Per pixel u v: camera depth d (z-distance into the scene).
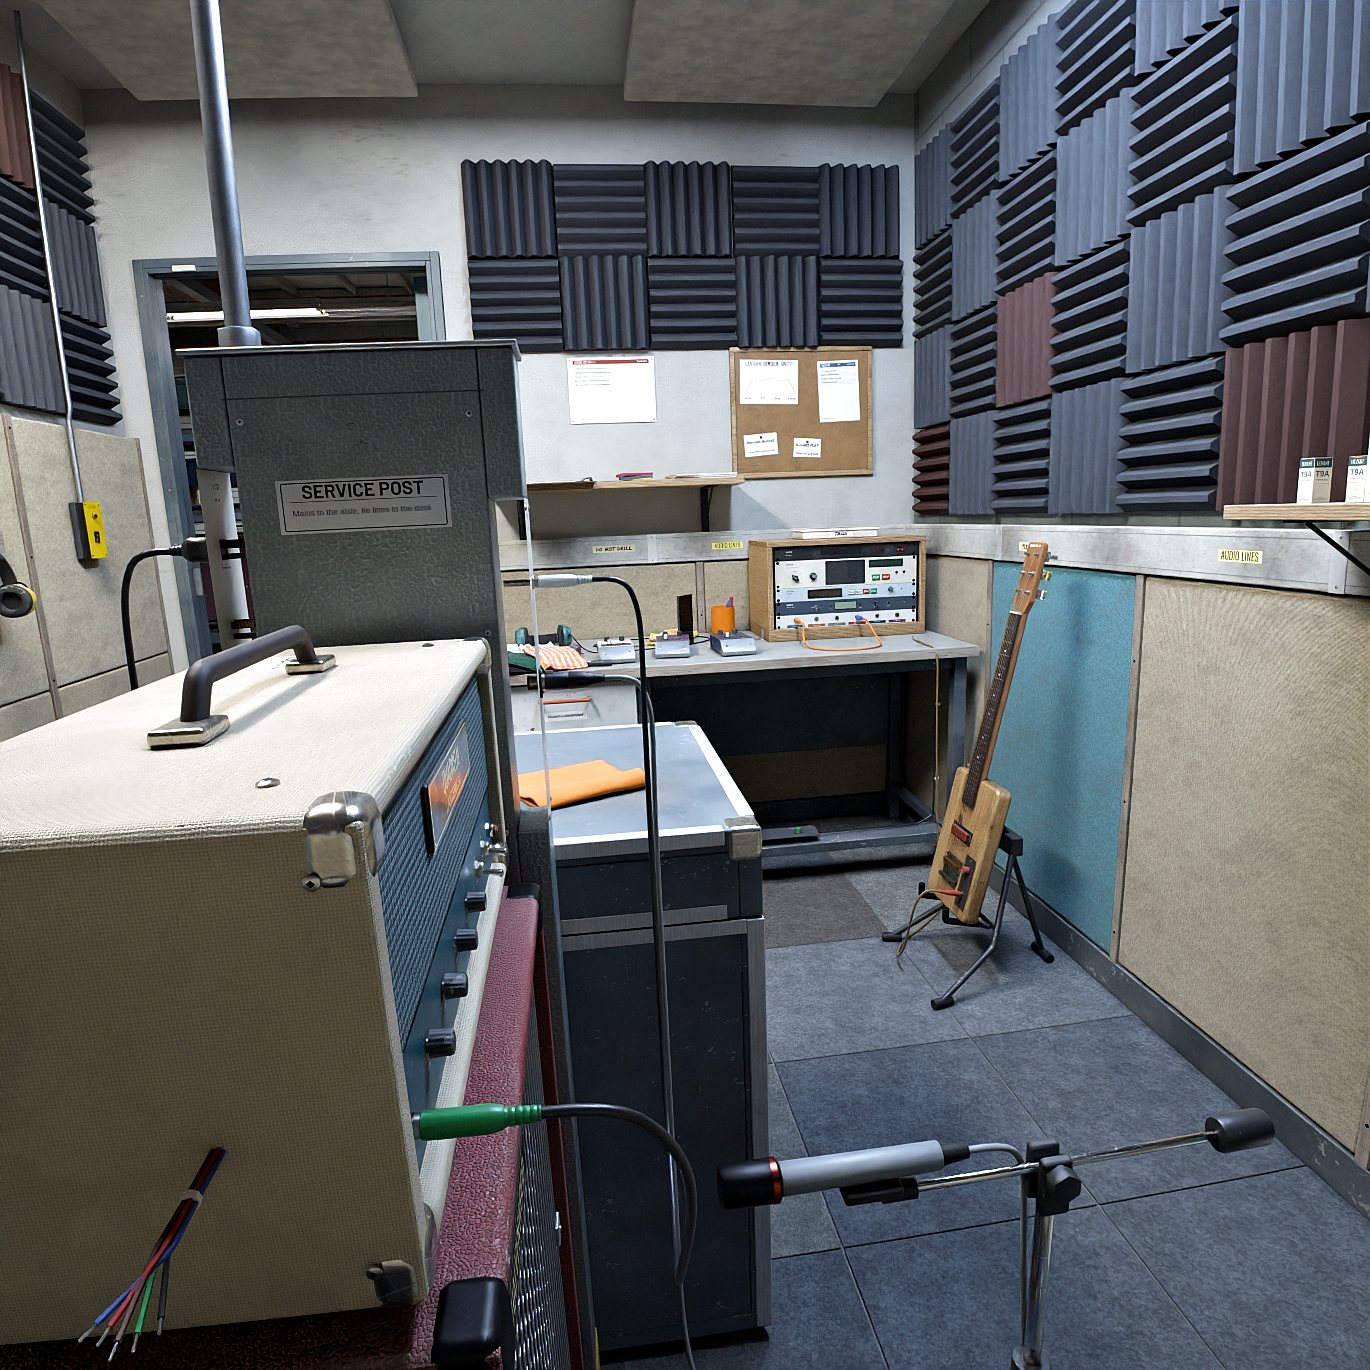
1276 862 1.515
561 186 2.755
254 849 0.304
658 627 3.095
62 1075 0.311
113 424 2.663
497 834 0.802
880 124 2.890
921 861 2.879
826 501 3.127
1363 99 1.221
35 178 2.208
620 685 2.469
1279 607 1.473
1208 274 1.588
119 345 2.711
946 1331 1.205
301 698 0.524
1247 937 1.595
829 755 3.282
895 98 2.879
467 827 0.637
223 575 0.829
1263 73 1.390
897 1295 1.269
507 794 0.881
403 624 0.833
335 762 0.374
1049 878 2.309
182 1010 0.313
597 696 2.466
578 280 2.826
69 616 2.333
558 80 2.708
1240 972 1.617
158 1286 0.334
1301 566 1.409
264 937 0.311
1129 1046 1.838
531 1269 0.647
